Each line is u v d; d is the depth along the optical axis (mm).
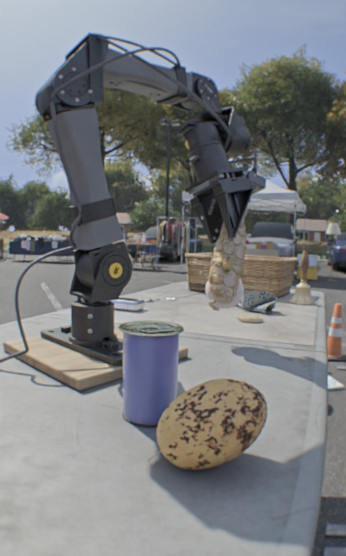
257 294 951
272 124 26364
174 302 1066
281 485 239
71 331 534
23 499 207
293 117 26441
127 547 174
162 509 215
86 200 491
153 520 203
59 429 319
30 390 402
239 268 608
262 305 956
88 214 492
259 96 26472
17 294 484
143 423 337
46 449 281
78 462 267
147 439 313
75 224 498
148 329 356
